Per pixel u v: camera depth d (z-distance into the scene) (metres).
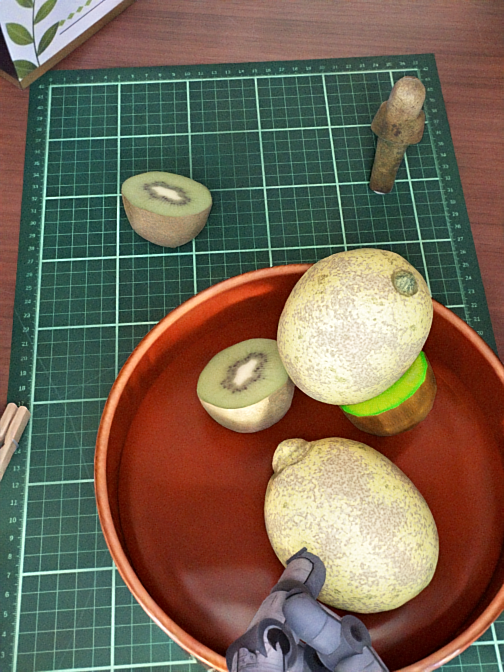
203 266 0.548
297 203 0.571
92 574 0.460
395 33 0.646
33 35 0.592
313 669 0.342
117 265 0.549
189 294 0.539
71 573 0.460
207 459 0.472
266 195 0.574
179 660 0.440
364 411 0.447
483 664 0.440
